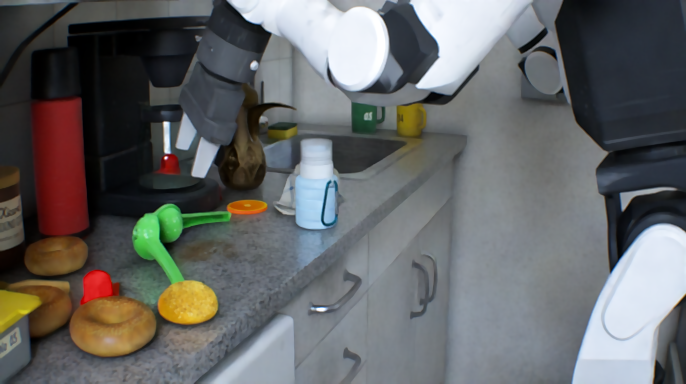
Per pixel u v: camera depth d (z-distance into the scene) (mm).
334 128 2153
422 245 1783
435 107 2086
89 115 1158
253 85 1820
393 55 644
